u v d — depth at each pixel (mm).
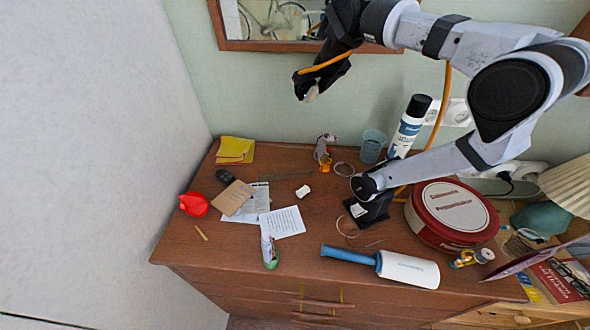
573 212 580
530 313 671
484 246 483
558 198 601
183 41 557
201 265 462
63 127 316
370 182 404
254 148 731
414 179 337
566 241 736
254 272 452
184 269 530
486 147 234
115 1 384
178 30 539
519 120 188
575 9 435
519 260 352
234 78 617
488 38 199
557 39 201
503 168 722
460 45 220
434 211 466
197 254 479
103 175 382
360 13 318
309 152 712
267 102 663
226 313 1064
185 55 583
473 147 246
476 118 216
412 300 524
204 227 526
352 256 437
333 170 653
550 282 624
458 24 225
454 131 670
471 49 214
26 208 280
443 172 289
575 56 182
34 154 285
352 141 739
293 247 487
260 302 729
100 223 382
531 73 171
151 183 500
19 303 279
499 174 734
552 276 636
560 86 167
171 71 545
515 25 209
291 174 641
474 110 215
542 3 434
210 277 560
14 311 275
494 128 206
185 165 633
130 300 460
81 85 337
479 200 484
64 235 326
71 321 344
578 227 706
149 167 491
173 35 544
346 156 696
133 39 427
